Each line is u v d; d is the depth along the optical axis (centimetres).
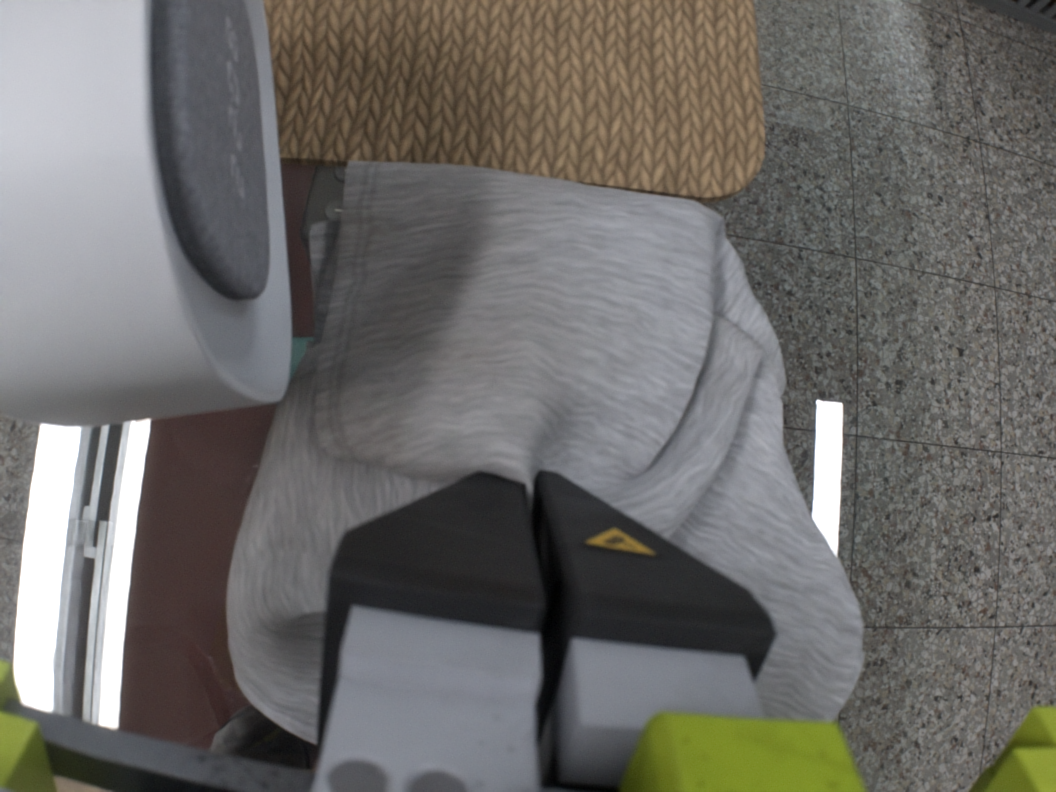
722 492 18.7
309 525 16.5
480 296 16.7
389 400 15.6
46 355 9.8
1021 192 137.7
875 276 129.0
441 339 16.1
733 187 21.3
